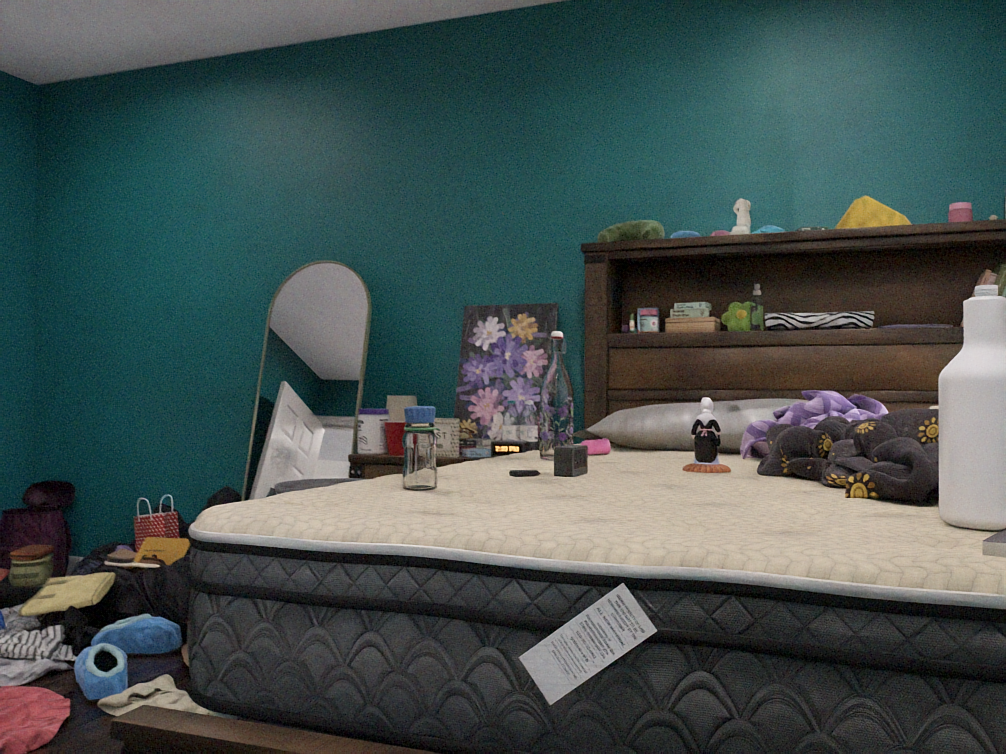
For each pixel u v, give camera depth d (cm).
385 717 107.5
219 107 395.4
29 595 334.1
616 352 303.7
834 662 88.4
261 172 386.7
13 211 422.2
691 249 294.3
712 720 92.3
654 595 95.5
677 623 94.4
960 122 289.1
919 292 289.8
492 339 341.1
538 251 340.4
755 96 312.5
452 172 353.9
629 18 329.2
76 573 342.0
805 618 89.5
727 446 249.5
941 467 112.7
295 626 112.6
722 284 312.4
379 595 108.3
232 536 116.7
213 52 392.1
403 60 362.7
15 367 423.2
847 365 277.2
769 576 90.8
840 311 298.4
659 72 324.9
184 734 104.6
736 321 303.6
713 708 92.3
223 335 392.3
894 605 86.4
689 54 321.1
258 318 385.9
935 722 84.9
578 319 334.2
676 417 254.5
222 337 392.5
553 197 338.6
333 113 374.2
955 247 286.3
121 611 320.8
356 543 109.7
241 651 115.6
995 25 286.0
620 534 103.1
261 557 115.3
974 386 108.1
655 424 255.8
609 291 307.0
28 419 430.0
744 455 223.1
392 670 106.7
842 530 106.4
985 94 286.7
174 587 320.9
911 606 85.9
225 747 102.4
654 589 95.4
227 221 392.7
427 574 105.7
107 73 418.8
